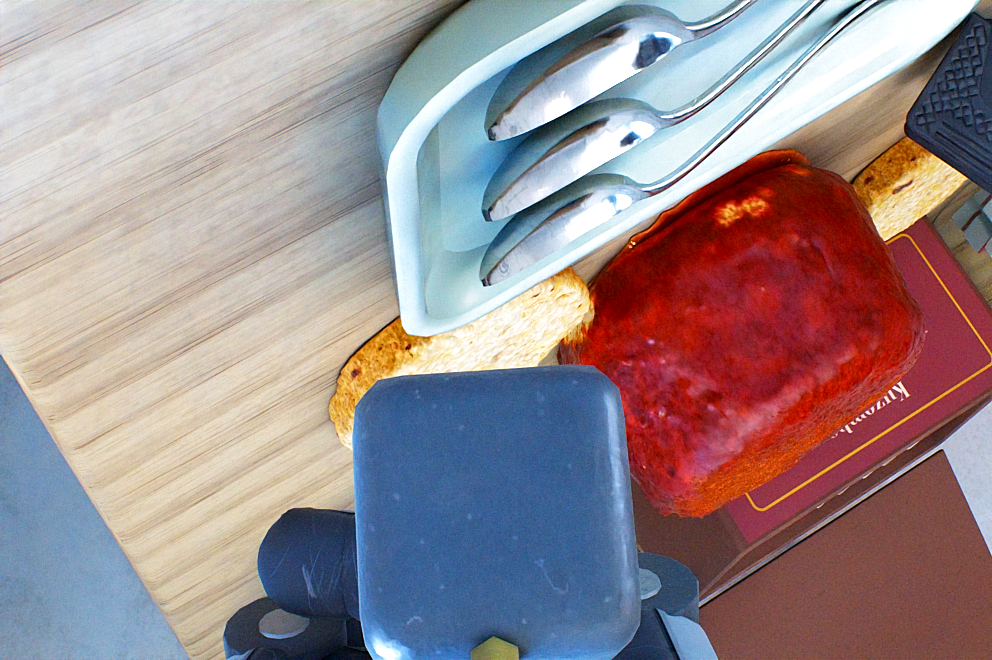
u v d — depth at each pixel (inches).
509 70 9.45
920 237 20.87
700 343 14.36
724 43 11.17
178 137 8.28
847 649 22.26
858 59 12.84
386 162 8.92
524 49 8.50
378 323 12.66
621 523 3.64
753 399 14.21
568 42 8.95
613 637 3.58
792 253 14.36
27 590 23.91
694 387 14.45
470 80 8.44
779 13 11.29
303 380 12.79
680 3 10.09
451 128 9.68
